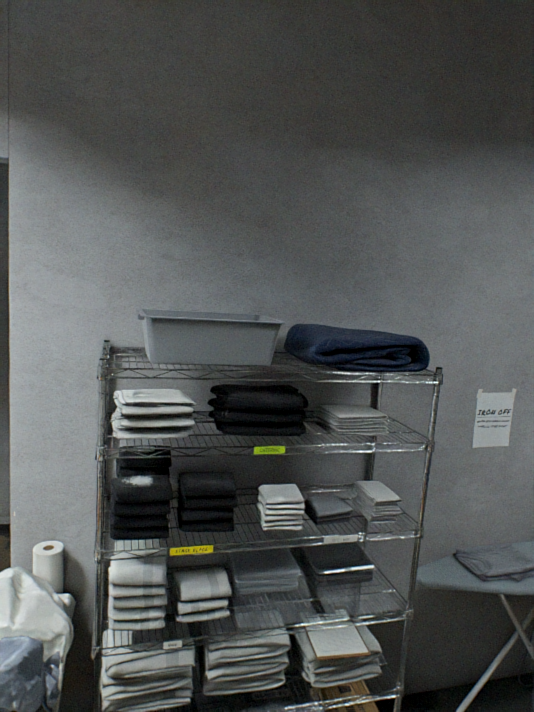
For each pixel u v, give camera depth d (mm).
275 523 1916
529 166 2427
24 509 2067
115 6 1863
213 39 1969
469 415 2567
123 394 1842
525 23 2303
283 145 2105
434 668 2777
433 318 2423
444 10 2193
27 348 1972
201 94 1990
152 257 2040
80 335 2016
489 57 2283
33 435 2030
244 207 2104
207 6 1944
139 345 2082
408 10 2152
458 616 2762
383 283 2325
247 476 2302
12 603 1778
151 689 1931
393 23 2144
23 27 1798
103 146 1928
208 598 1916
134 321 2062
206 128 2015
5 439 4042
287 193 2142
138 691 1917
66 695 2243
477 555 2414
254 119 2058
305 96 2097
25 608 1791
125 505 1763
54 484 2082
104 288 2011
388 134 2217
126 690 1901
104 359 1604
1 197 3762
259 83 2040
